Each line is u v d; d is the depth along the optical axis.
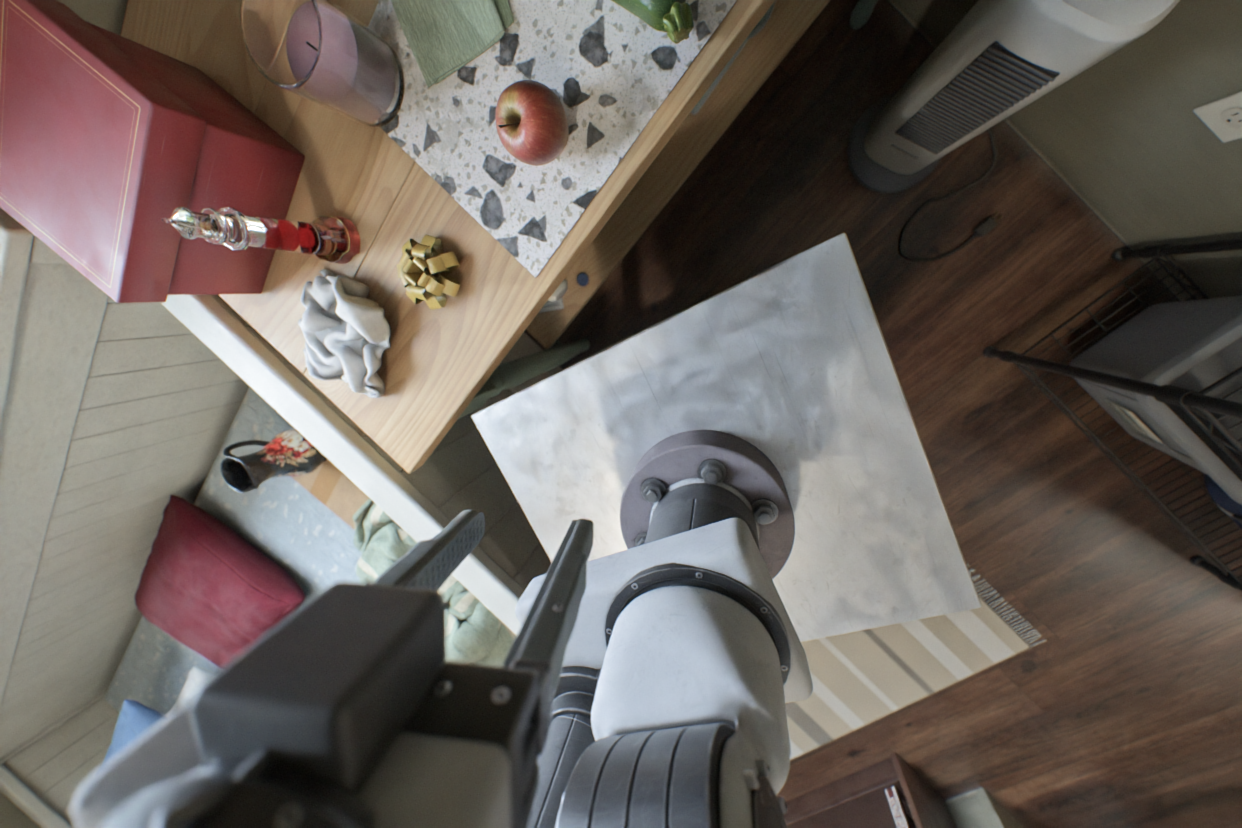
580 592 0.171
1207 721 1.117
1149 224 0.809
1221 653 1.064
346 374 0.472
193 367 0.762
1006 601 1.152
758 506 0.368
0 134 0.363
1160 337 0.745
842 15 0.891
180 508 0.934
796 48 0.924
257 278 0.490
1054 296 0.940
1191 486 0.980
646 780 0.155
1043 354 0.975
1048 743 1.238
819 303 0.357
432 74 0.382
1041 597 1.128
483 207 0.414
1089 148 0.782
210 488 0.985
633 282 1.146
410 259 0.419
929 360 1.033
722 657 0.200
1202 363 0.832
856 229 0.992
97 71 0.323
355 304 0.429
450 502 0.609
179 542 0.917
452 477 0.645
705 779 0.147
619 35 0.348
